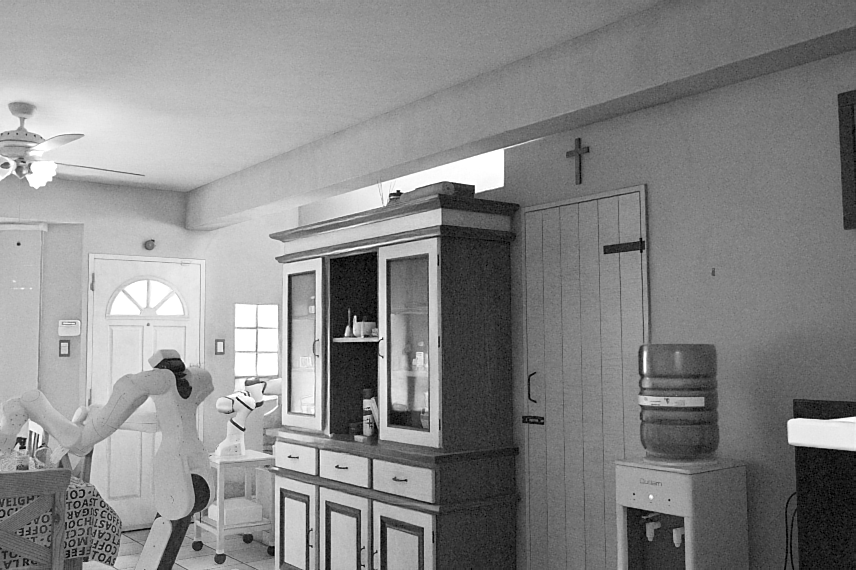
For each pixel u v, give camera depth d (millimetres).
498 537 3729
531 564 3716
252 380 5866
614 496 3361
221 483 5270
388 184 6115
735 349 2969
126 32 3238
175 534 3256
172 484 3200
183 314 6540
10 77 3761
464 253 3725
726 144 3029
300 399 4720
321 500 4282
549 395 3668
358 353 4506
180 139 4918
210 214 6181
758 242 2914
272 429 4686
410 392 4074
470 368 3704
